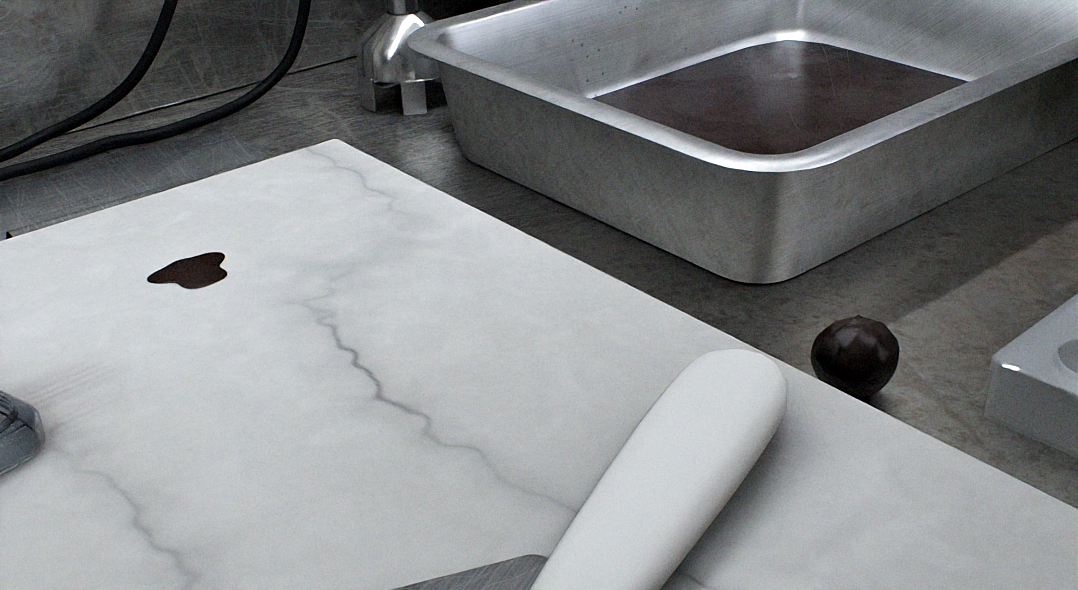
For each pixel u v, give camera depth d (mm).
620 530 321
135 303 475
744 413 360
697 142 504
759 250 519
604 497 333
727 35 793
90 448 392
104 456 388
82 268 502
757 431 358
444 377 421
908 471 367
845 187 526
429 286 478
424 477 373
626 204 567
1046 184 611
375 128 710
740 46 801
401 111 733
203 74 760
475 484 369
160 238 524
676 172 529
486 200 618
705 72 762
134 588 334
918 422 440
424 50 623
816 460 373
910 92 719
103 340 451
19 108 695
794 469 370
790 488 362
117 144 696
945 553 335
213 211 546
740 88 735
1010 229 570
